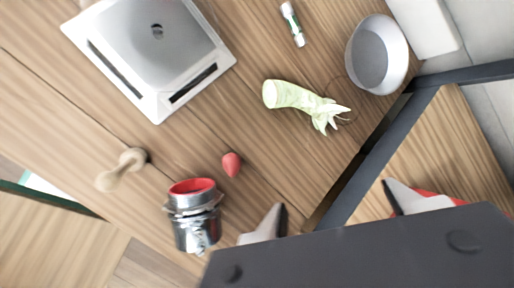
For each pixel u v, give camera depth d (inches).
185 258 10.18
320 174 12.72
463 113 14.88
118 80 8.37
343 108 10.82
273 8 11.01
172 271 43.94
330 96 12.64
